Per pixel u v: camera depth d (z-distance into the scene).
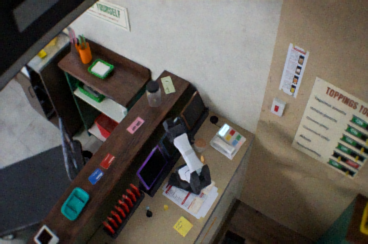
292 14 1.315
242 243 2.496
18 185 2.449
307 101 1.589
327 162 1.758
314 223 2.297
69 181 2.501
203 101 2.113
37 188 2.445
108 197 1.757
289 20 1.345
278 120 1.813
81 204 1.547
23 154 2.980
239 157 1.919
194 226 1.665
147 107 1.931
